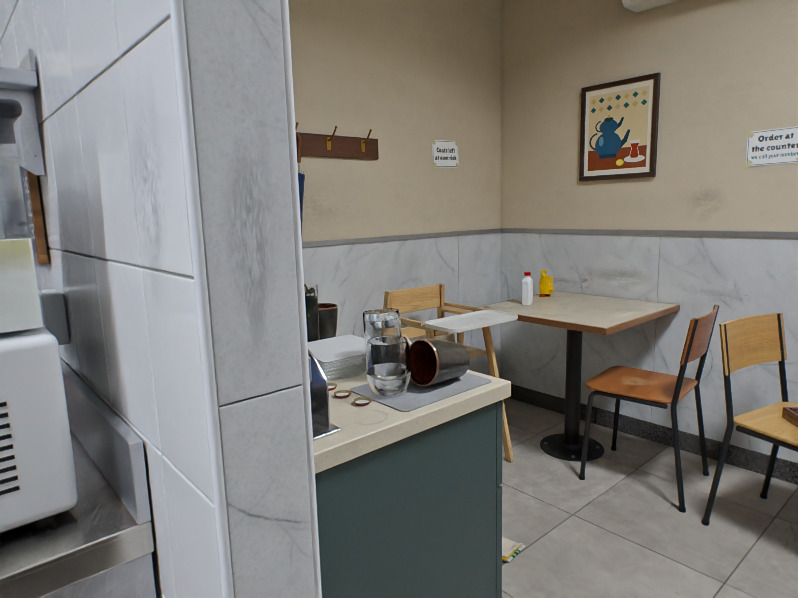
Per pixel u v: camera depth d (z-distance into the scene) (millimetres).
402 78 2778
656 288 2742
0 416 569
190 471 507
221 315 448
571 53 2926
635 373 2555
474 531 987
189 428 493
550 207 3145
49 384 596
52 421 602
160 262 495
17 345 575
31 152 848
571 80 2946
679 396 2238
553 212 3134
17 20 893
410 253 2942
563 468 2586
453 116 3050
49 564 563
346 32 2528
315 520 535
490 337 2589
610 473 2526
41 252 933
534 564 1901
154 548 649
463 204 3180
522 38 3142
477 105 3171
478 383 985
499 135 3330
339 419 840
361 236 2710
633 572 1846
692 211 2568
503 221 3413
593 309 2585
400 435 826
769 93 2281
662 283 2717
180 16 403
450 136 3051
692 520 2137
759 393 2453
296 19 2354
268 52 452
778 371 2385
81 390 793
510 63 3225
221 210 439
